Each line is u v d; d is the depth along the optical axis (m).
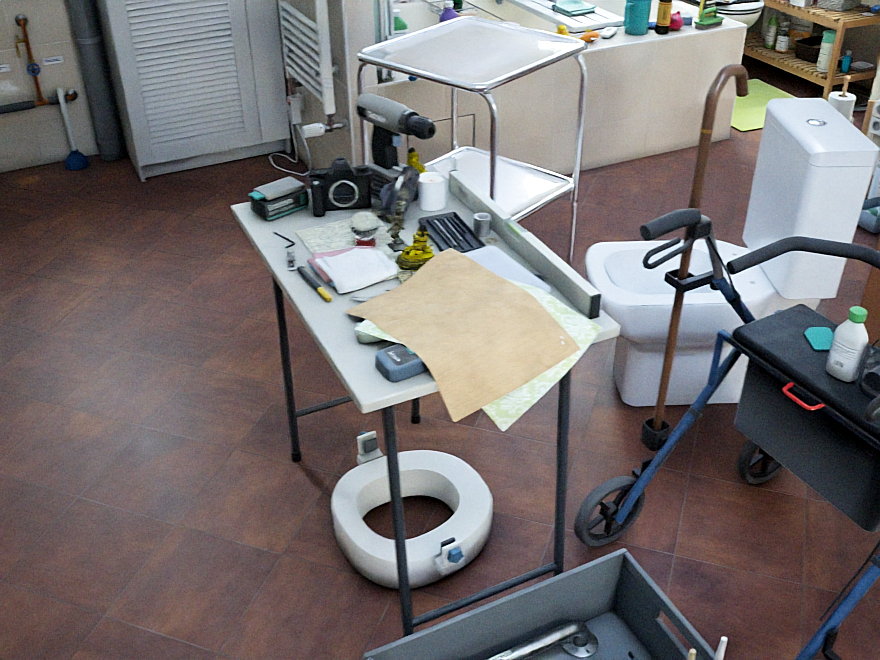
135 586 2.131
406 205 1.959
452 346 1.525
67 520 2.309
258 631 2.024
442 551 2.024
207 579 2.148
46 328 3.046
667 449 2.097
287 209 1.994
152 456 2.510
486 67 2.468
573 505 2.340
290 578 2.150
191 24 3.741
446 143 3.673
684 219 1.719
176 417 2.650
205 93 3.921
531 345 1.569
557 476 1.842
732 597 2.086
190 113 3.937
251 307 3.141
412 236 1.916
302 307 1.691
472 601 1.888
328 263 1.753
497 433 2.579
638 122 4.056
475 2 4.514
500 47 2.617
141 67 3.745
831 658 1.723
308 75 3.512
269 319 3.077
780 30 5.032
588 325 1.620
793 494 2.361
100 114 4.080
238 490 2.398
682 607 2.066
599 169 4.060
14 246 3.530
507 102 3.699
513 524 2.288
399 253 1.847
